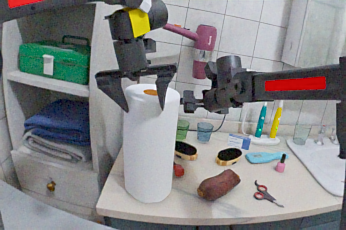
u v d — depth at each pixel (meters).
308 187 0.640
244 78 0.418
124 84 0.823
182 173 0.588
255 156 0.767
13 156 0.458
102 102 0.594
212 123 0.928
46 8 0.208
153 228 0.470
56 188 0.517
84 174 0.536
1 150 0.426
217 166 0.686
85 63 0.539
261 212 0.505
